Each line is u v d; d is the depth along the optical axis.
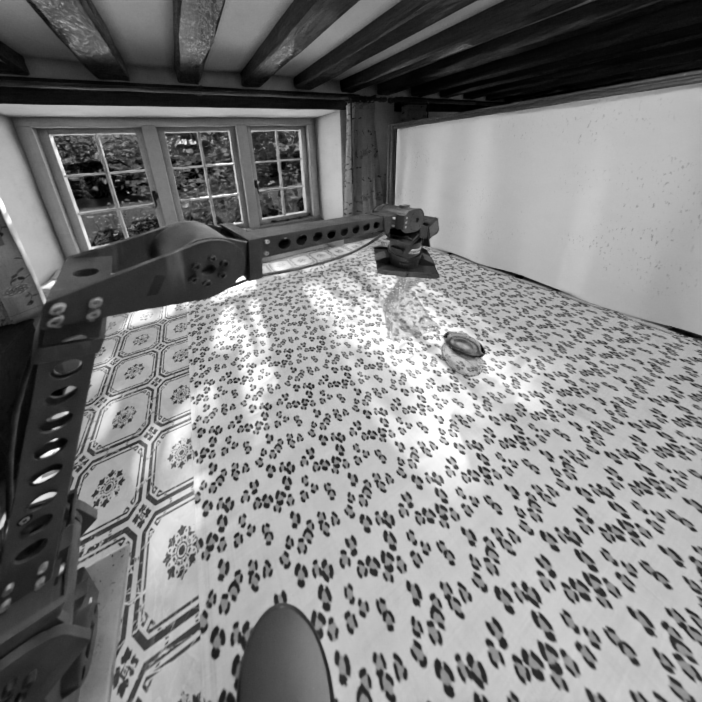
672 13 0.835
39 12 0.574
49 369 0.158
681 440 0.347
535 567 0.252
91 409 0.447
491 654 0.211
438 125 0.938
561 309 0.627
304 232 0.279
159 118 1.406
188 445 0.380
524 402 0.411
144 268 0.160
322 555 0.268
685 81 0.455
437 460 0.343
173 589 0.253
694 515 0.279
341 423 0.397
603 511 0.286
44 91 0.958
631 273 0.577
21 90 0.931
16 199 1.070
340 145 1.607
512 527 0.279
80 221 1.403
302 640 0.204
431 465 0.338
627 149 0.550
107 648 0.220
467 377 0.461
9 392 0.883
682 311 0.535
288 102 1.386
